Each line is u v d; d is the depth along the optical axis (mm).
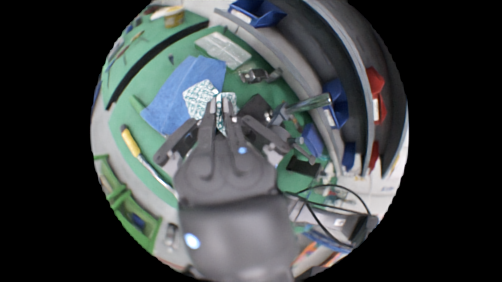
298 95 456
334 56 180
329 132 272
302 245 587
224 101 122
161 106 210
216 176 60
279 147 86
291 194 225
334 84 230
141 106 161
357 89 188
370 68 88
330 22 54
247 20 145
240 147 73
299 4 93
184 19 214
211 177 57
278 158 86
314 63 254
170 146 63
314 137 433
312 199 498
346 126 334
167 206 667
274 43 191
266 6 147
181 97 232
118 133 115
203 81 247
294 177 411
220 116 143
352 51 68
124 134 118
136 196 435
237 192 55
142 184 556
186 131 78
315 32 157
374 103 90
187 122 85
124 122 135
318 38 169
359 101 205
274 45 176
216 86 286
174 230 497
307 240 624
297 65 218
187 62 245
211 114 99
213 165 64
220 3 176
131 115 154
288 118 244
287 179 390
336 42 135
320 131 531
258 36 174
